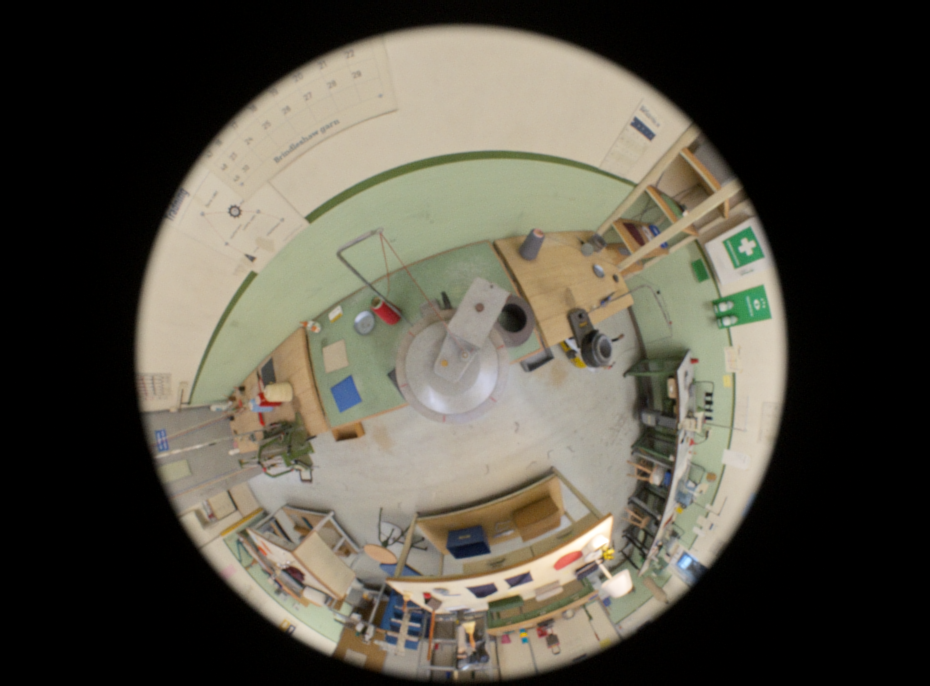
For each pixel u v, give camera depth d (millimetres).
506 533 1071
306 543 559
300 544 498
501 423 1372
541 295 726
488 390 415
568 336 709
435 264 719
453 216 528
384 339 688
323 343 688
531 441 1353
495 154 277
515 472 1324
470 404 410
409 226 502
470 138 215
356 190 268
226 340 311
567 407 1378
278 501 1171
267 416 623
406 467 1330
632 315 1423
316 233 318
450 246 715
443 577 469
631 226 594
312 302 596
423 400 413
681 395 626
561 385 1398
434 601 348
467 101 106
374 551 727
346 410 659
